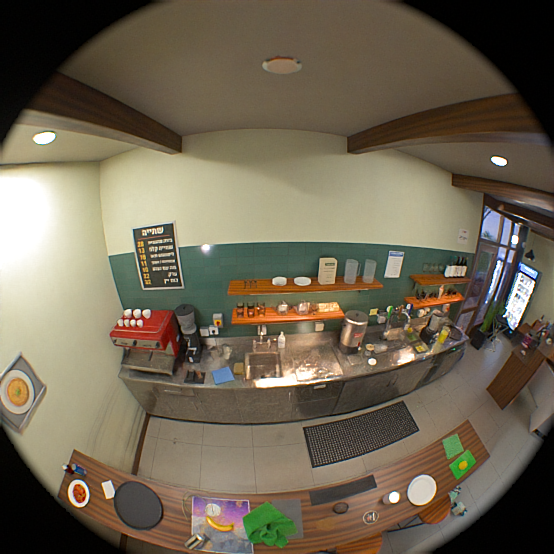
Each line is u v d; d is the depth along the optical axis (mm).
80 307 1189
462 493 680
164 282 1857
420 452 833
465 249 2069
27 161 380
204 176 1500
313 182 1620
